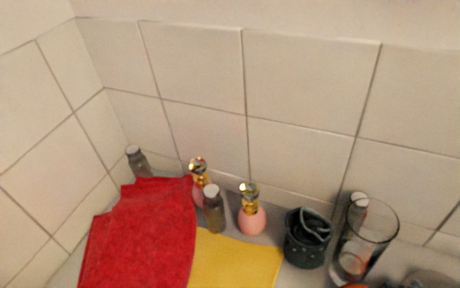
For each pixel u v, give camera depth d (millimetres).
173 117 494
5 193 388
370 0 267
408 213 422
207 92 422
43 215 450
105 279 417
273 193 525
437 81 283
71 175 489
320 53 315
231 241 482
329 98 348
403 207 419
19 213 411
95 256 458
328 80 333
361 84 320
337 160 410
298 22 309
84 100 482
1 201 384
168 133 531
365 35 290
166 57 409
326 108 359
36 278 461
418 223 428
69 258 483
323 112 365
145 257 440
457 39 259
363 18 280
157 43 398
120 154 593
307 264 411
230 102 417
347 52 303
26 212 423
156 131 543
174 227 476
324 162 423
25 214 420
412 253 440
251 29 334
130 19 395
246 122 434
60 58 422
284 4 302
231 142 476
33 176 421
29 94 389
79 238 534
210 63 385
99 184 556
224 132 467
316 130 390
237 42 347
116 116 560
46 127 426
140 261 436
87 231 551
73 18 428
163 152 583
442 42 265
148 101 492
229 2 325
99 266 429
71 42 433
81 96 474
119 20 398
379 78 307
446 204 382
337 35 302
